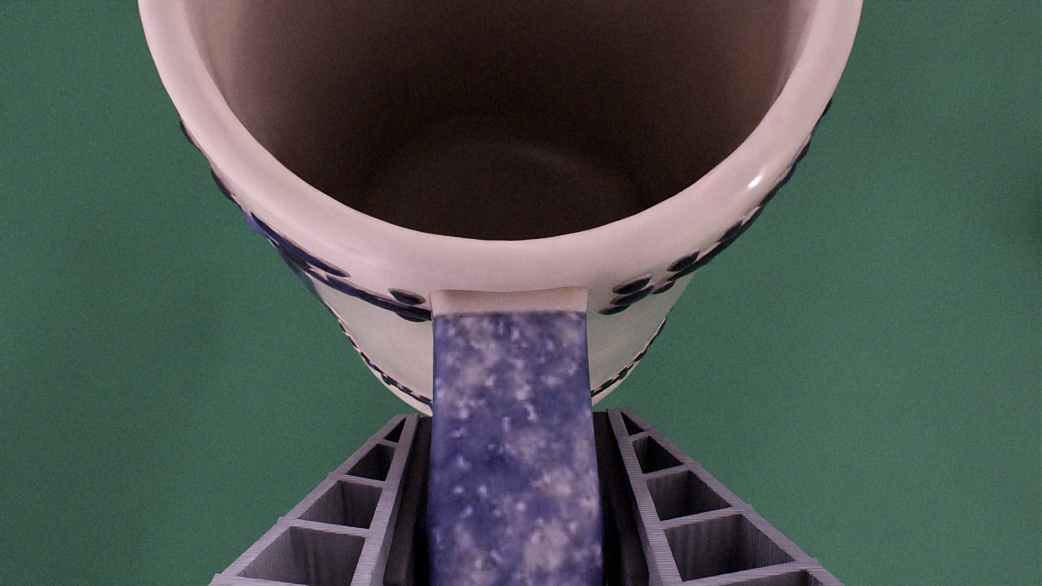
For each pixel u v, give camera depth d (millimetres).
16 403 317
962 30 305
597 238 76
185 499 314
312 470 313
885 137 306
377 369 194
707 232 80
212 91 80
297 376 313
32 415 317
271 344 314
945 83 305
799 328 306
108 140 317
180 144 316
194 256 315
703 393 307
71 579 316
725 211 78
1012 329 303
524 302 78
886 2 306
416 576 77
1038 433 302
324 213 77
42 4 318
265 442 313
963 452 303
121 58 317
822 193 306
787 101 79
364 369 312
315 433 313
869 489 305
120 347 316
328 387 313
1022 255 303
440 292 80
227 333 314
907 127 305
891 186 305
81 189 317
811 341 306
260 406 314
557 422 75
